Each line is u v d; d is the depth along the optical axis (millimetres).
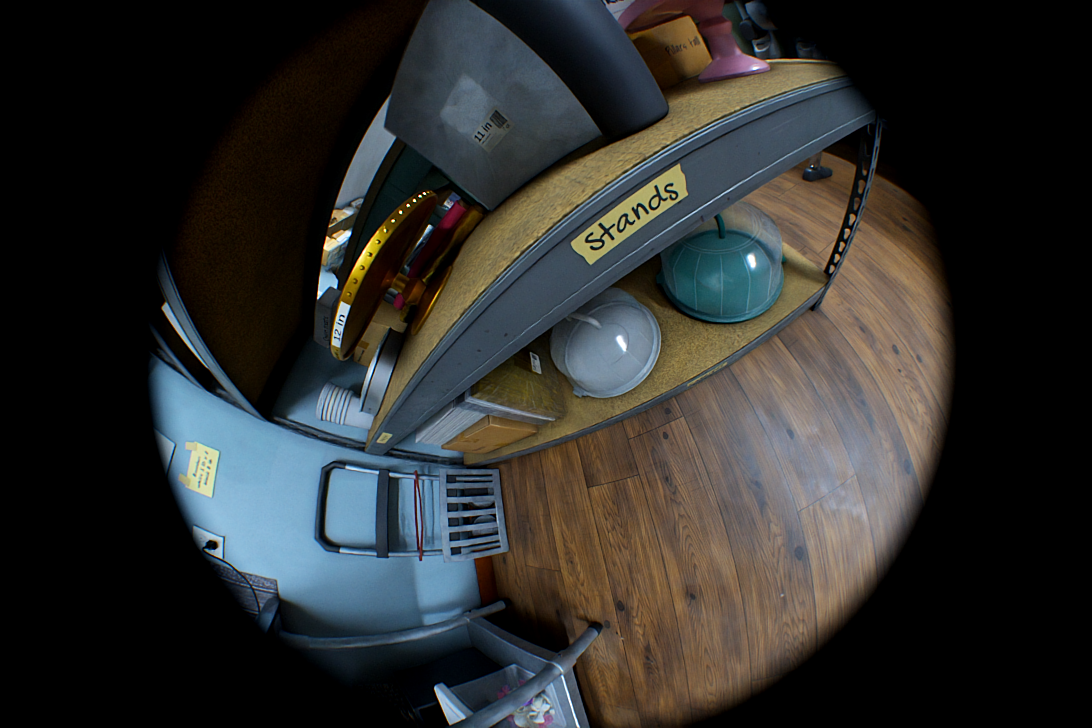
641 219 111
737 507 272
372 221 385
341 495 365
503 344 187
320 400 367
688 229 118
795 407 267
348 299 146
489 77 102
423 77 88
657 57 95
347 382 586
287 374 363
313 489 296
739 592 143
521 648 184
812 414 228
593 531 463
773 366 338
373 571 277
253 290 151
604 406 516
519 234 143
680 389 430
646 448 494
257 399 228
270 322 250
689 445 422
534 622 351
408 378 216
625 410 473
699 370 389
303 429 353
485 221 335
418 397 240
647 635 182
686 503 357
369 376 344
